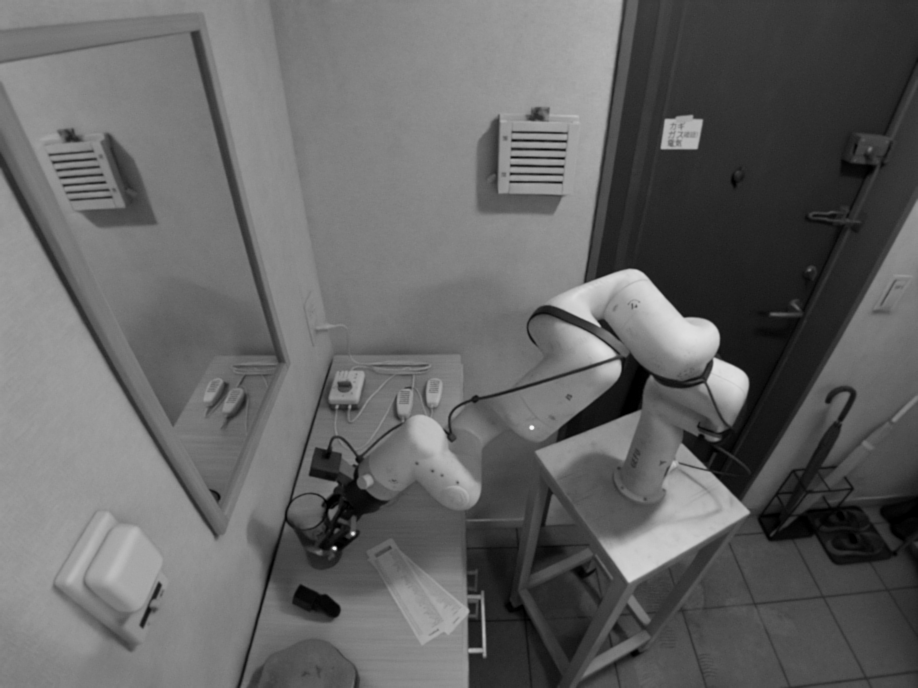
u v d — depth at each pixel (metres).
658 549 0.915
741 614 1.629
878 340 1.370
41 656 0.352
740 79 1.057
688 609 1.658
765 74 1.048
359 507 0.714
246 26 0.750
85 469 0.420
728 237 1.322
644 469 0.958
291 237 1.021
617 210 1.276
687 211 1.275
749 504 1.925
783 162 1.181
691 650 1.540
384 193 1.089
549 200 1.103
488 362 1.408
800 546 1.833
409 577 0.839
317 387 1.221
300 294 1.088
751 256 1.360
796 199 1.245
